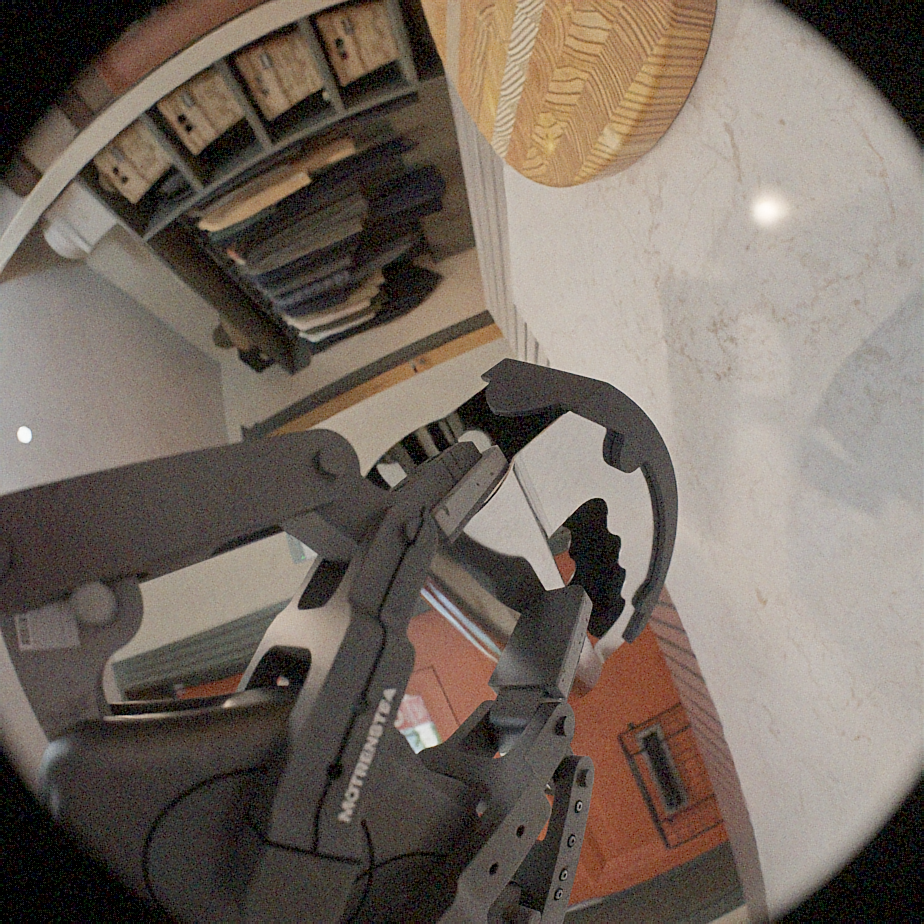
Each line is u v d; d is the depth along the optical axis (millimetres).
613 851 672
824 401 114
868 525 105
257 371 2667
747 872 295
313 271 1997
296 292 2080
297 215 1839
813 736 158
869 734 101
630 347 268
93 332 1431
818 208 77
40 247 992
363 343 2651
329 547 63
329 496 53
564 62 117
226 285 1971
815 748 155
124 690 780
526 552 103
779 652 195
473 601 104
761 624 214
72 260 1265
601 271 252
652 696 795
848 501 115
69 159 594
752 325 140
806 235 88
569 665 86
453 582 97
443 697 866
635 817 695
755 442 171
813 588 151
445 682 876
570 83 125
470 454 93
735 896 398
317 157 1413
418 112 1564
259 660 55
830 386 108
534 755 63
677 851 612
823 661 147
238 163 1176
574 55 108
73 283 1280
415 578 60
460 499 78
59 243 888
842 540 123
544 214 287
